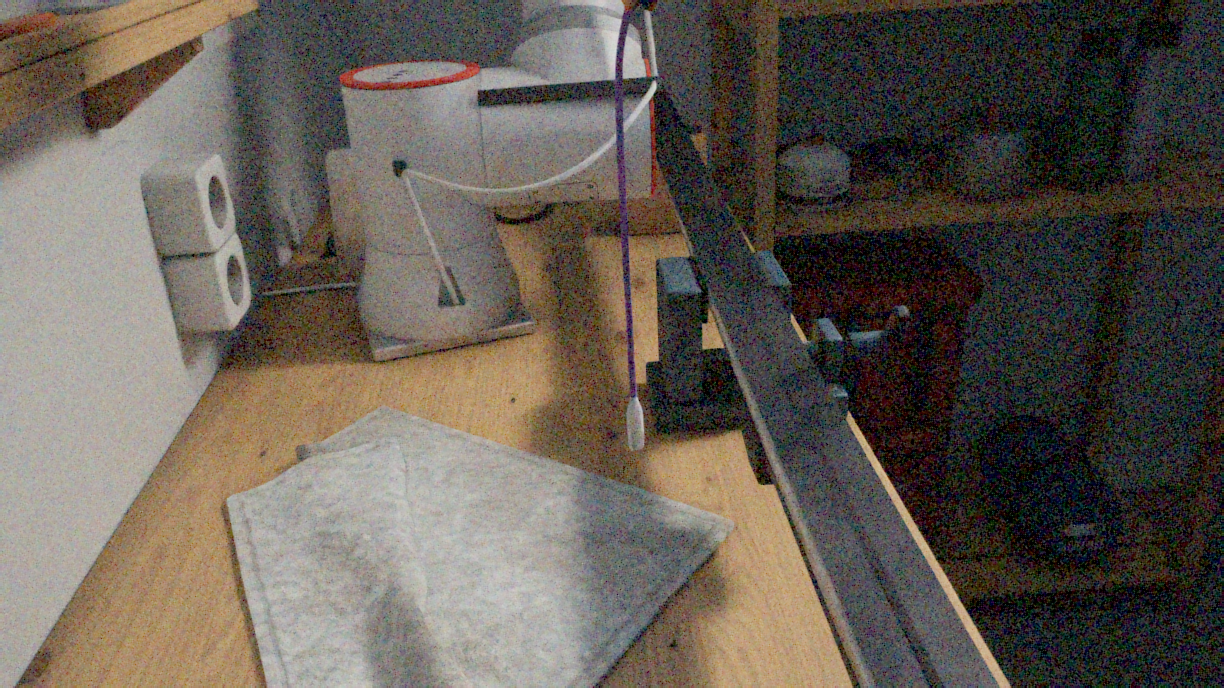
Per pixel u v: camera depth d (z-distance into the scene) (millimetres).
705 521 606
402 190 809
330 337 894
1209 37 1724
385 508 610
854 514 429
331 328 912
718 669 499
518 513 624
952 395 1652
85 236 630
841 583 389
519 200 838
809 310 1534
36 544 548
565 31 803
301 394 795
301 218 1160
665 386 725
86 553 603
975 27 1692
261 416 765
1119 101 1494
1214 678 1630
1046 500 1714
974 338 1950
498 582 564
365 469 661
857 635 363
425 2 1620
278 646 526
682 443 697
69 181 615
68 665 526
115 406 655
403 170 792
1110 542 1727
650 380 744
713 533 595
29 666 527
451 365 829
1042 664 1678
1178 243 1889
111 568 601
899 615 370
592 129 794
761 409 517
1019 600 1824
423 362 837
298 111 1181
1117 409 2041
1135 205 1430
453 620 537
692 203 826
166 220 731
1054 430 1869
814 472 461
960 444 2055
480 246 854
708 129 1739
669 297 671
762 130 1349
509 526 612
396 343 846
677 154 954
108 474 638
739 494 637
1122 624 1754
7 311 536
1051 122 1658
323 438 730
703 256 718
